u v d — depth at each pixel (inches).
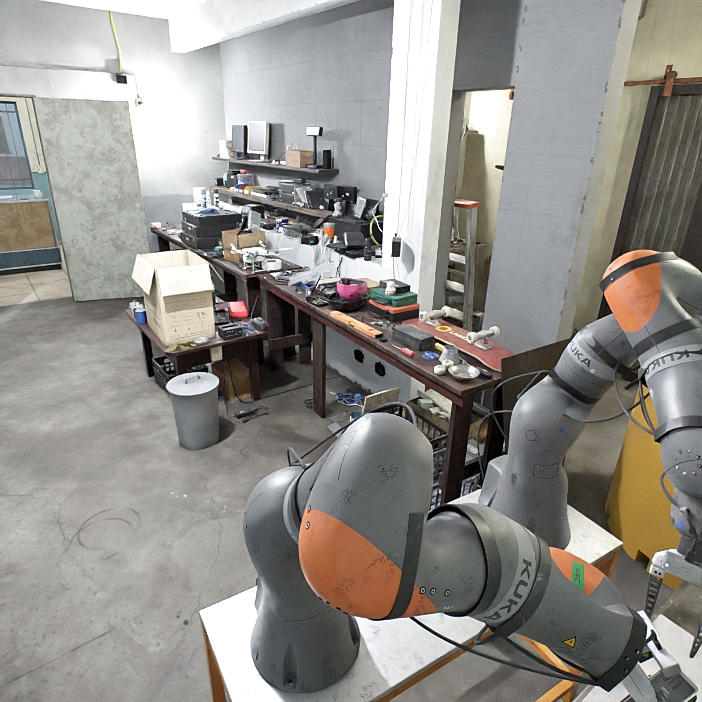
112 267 222.57
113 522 98.78
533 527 52.64
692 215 136.92
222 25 173.13
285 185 184.75
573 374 46.03
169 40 212.36
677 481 32.89
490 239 195.85
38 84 191.38
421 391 137.10
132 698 68.35
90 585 85.06
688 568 31.76
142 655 73.97
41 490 106.96
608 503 102.96
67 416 134.56
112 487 108.40
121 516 100.36
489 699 69.34
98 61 200.14
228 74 223.96
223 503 104.57
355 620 43.84
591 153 103.96
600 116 100.94
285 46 183.80
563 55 104.17
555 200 112.58
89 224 213.08
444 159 113.75
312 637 38.71
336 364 161.61
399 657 42.26
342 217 162.95
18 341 180.56
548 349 95.58
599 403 148.16
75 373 158.17
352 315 117.53
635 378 159.47
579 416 48.81
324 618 38.66
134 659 73.38
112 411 137.48
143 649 74.83
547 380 51.16
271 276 148.98
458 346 97.92
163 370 146.56
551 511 52.04
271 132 205.10
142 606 81.56
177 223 239.67
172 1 180.20
